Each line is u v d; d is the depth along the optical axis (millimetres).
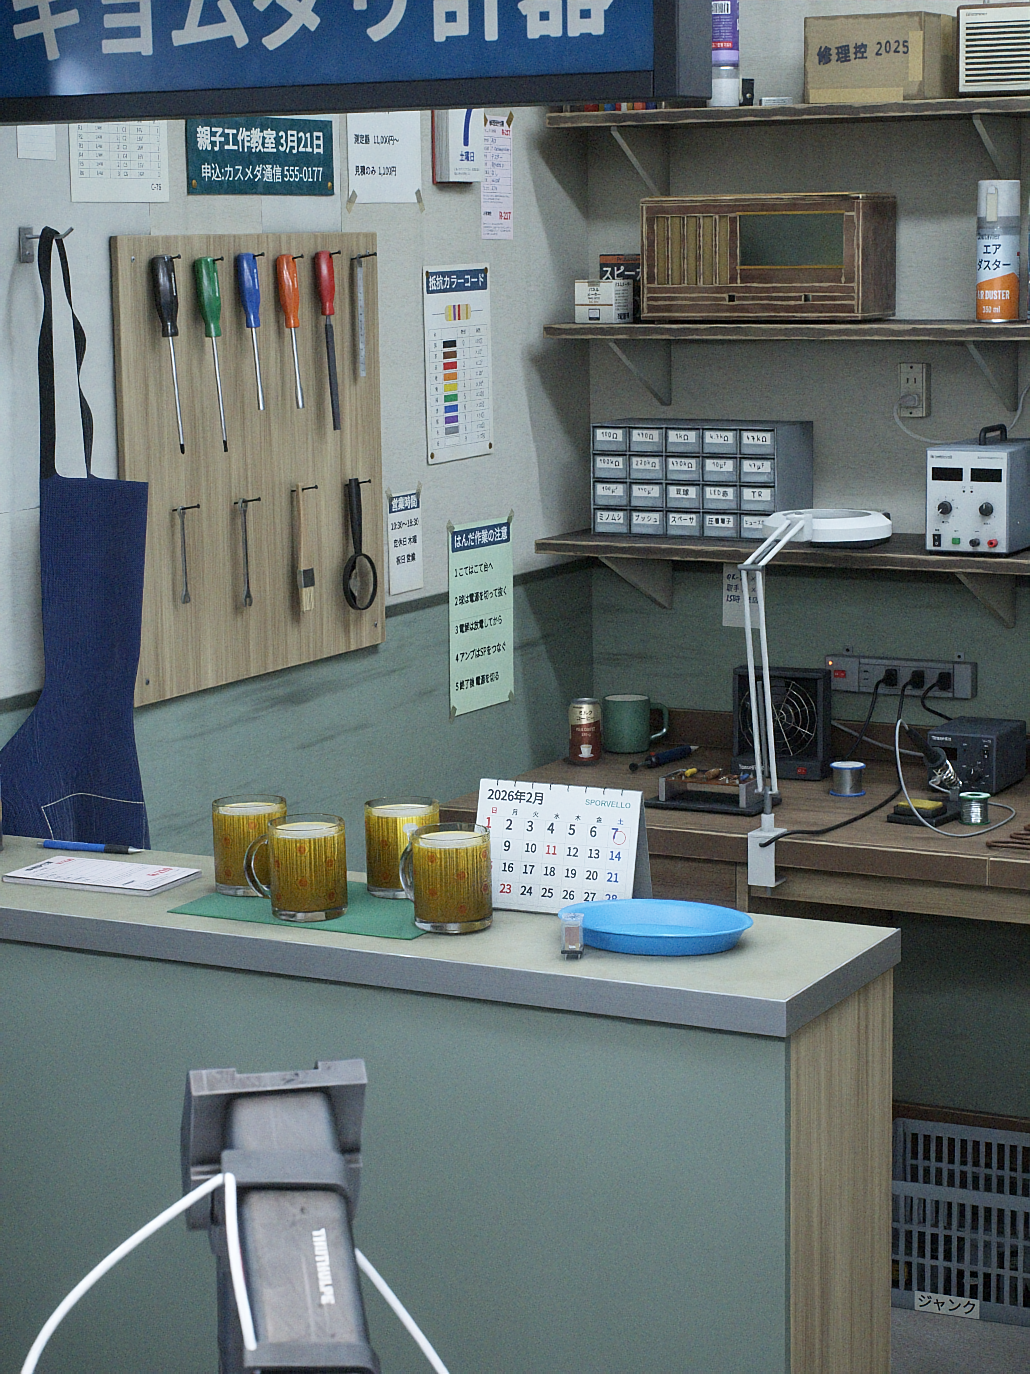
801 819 4200
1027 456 4281
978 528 4242
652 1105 2716
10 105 3039
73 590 3459
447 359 4378
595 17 2716
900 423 4462
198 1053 2957
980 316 4337
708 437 4518
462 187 4393
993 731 4360
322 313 3999
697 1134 2698
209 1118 1384
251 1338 1268
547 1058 2762
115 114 2979
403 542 4295
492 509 4541
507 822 2989
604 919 2902
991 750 4330
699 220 4448
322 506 4059
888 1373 2949
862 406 4602
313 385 4018
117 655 3479
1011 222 4302
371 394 4160
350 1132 1410
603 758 4706
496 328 4517
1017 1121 4591
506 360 4553
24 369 3462
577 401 4784
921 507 4580
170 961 2957
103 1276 3059
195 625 3794
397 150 4210
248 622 3907
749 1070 2662
